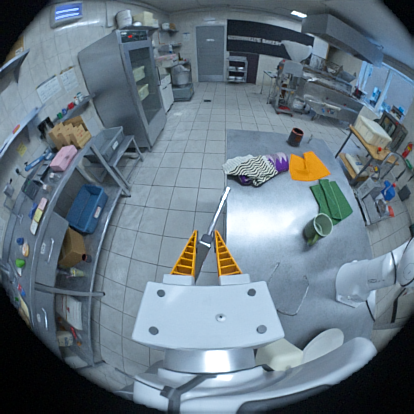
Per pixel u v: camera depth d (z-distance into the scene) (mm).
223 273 119
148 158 1970
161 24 2201
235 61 3779
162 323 51
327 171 625
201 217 1420
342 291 251
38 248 306
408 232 821
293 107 2826
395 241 870
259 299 71
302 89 2307
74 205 1033
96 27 737
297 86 2371
